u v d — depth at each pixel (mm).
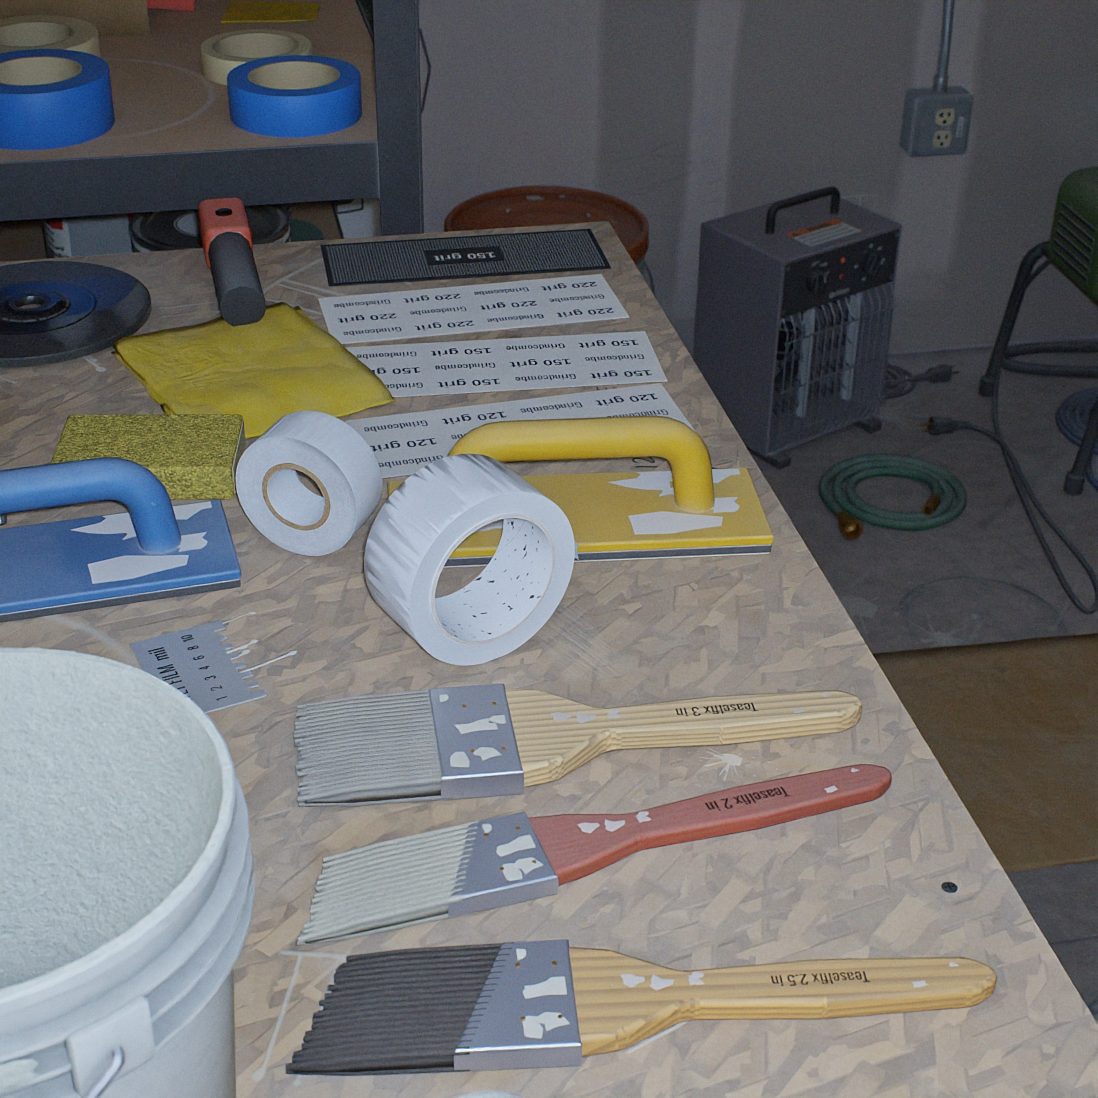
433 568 963
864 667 1019
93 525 1109
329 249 1505
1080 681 2456
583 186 2987
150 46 1774
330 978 813
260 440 1075
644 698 992
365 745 930
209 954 614
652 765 943
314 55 1757
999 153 3112
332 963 821
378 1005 782
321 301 1418
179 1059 629
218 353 1325
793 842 894
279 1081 763
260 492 1096
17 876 754
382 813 908
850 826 905
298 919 844
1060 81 3064
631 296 1437
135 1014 579
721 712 958
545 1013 777
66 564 1072
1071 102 3089
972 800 2244
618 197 3011
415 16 1501
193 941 601
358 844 888
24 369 1315
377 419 1255
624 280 1463
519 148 2929
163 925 585
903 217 3139
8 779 731
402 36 1507
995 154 3112
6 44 1711
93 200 1530
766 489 1184
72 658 702
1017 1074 771
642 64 2898
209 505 1131
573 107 2912
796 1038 787
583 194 2932
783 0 2890
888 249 2889
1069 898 2100
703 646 1034
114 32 1797
